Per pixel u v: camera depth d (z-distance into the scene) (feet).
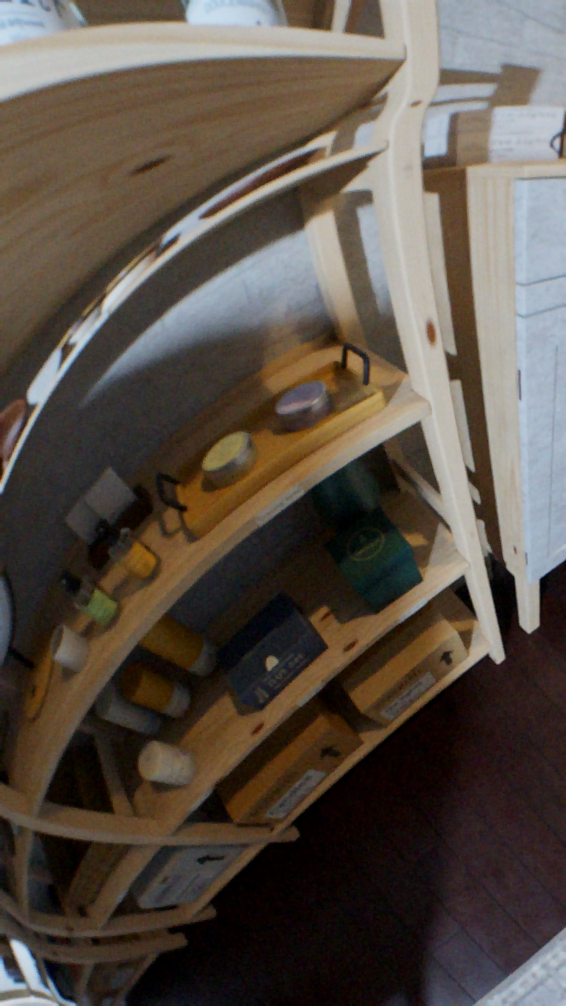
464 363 1.707
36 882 1.188
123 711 1.628
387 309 1.572
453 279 1.261
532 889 3.517
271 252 0.838
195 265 0.543
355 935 3.253
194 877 2.489
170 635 1.665
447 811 3.683
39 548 0.785
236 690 1.873
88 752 1.766
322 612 2.276
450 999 3.141
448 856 3.558
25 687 0.799
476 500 2.851
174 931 2.959
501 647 3.858
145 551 0.959
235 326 1.061
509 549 3.029
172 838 1.861
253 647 1.952
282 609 2.029
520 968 3.276
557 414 1.859
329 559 2.390
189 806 1.856
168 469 1.222
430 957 3.255
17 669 0.862
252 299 1.006
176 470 1.120
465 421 2.134
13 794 0.568
